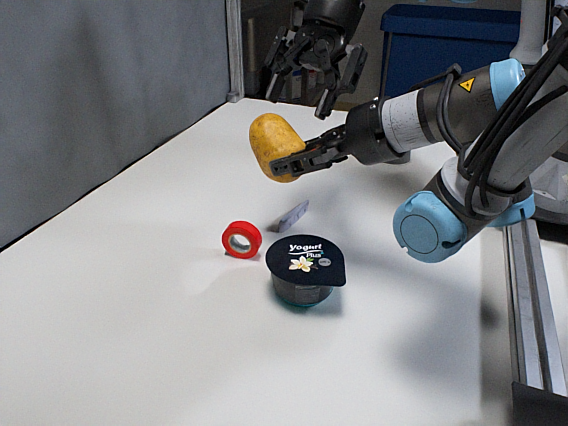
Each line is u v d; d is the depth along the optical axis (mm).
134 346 519
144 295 592
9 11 602
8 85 624
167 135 1034
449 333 541
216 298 589
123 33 819
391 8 2659
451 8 2736
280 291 564
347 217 759
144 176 877
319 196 818
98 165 832
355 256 668
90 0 735
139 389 470
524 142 300
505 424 441
